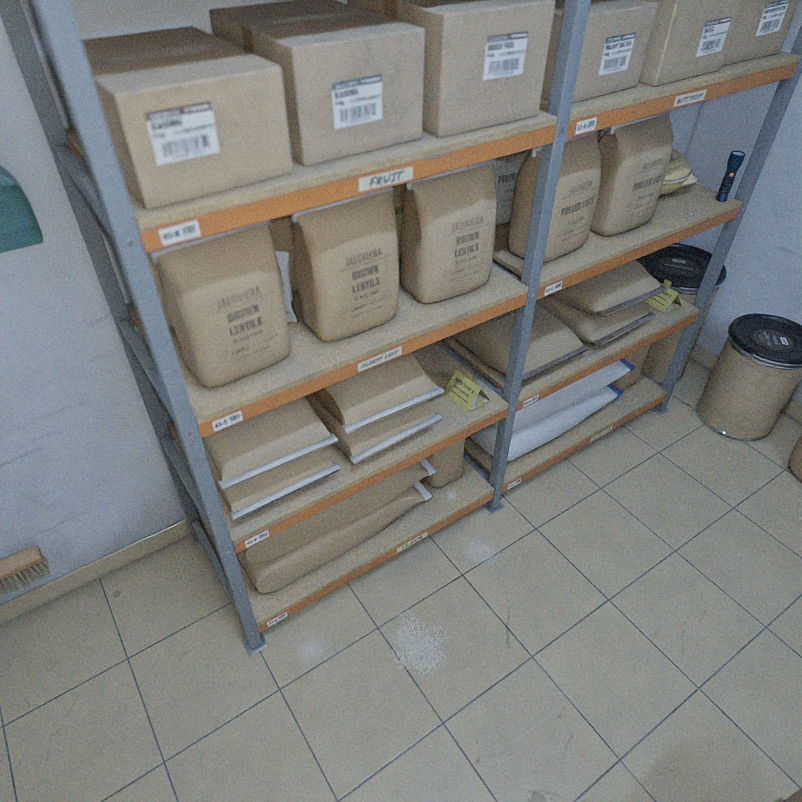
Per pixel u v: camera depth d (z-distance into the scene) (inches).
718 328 106.99
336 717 66.42
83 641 72.67
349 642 72.67
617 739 64.94
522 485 90.70
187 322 46.09
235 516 58.44
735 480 91.64
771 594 77.66
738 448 96.54
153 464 73.93
